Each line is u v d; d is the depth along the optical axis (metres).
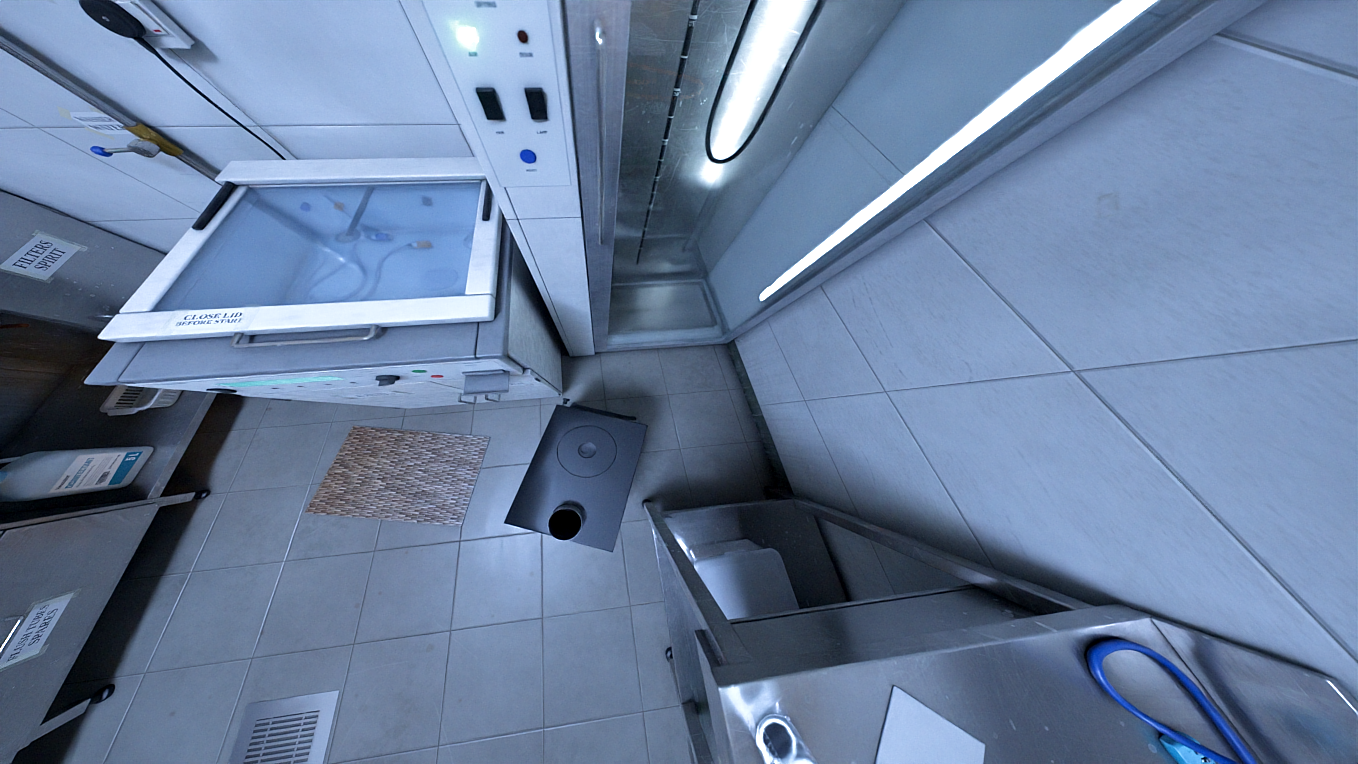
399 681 0.875
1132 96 0.352
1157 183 0.342
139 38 0.478
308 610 0.946
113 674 0.862
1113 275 0.377
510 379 0.745
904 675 0.337
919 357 0.613
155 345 0.487
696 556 0.901
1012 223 0.460
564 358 1.424
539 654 0.914
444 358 0.495
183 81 0.571
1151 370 0.359
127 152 0.632
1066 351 0.422
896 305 0.647
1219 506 0.327
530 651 0.917
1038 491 0.464
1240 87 0.295
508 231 0.653
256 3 0.480
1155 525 0.367
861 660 0.345
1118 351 0.380
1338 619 0.279
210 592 0.959
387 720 0.837
